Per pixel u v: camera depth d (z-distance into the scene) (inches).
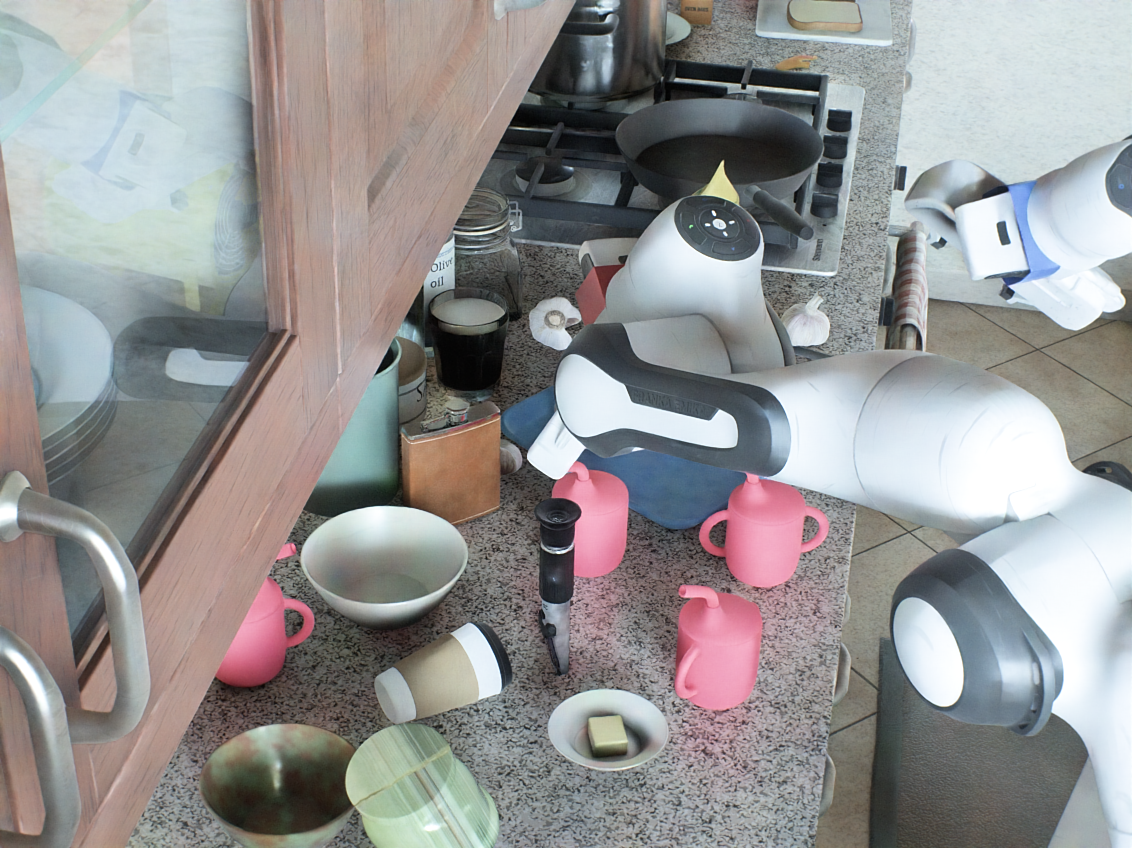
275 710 65.08
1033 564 44.78
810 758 63.65
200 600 33.60
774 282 91.14
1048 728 117.93
